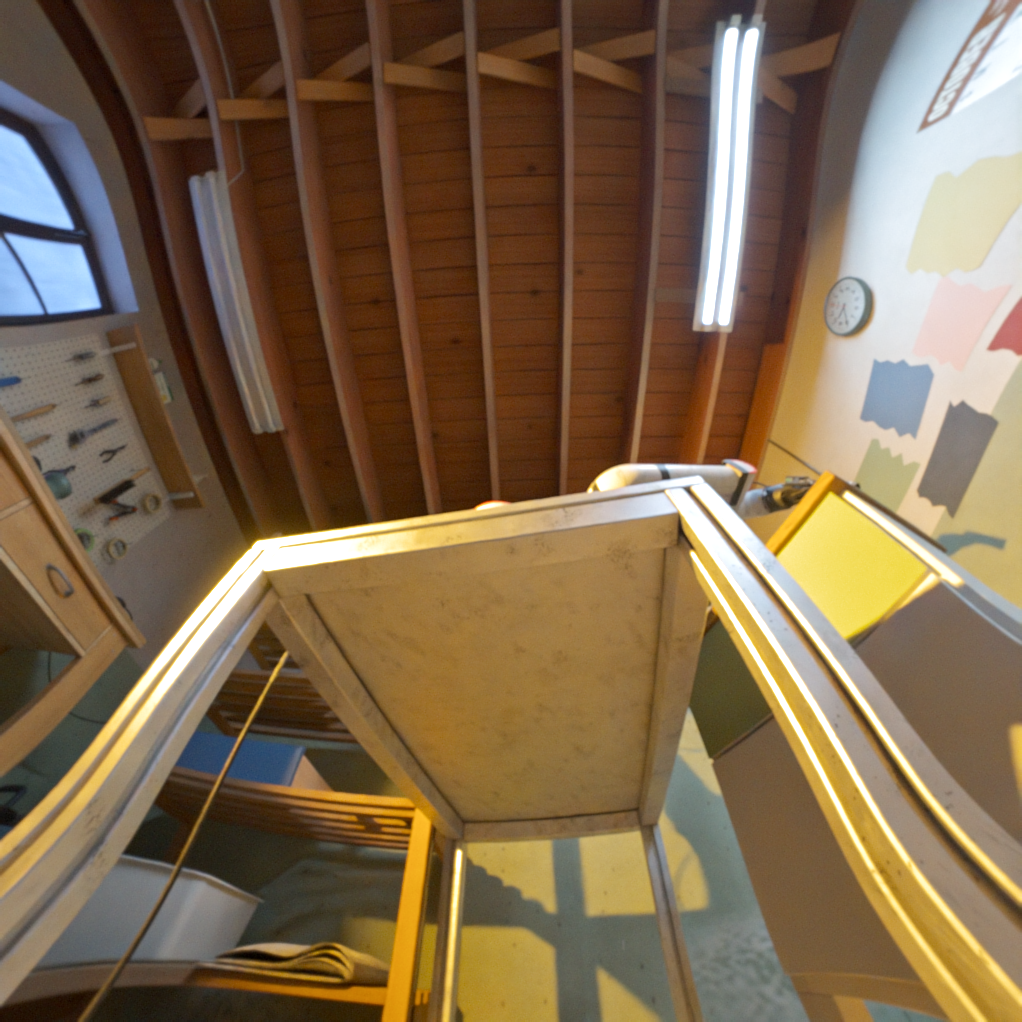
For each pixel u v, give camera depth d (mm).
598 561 379
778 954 279
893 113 994
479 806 716
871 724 136
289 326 1987
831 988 252
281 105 1361
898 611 320
